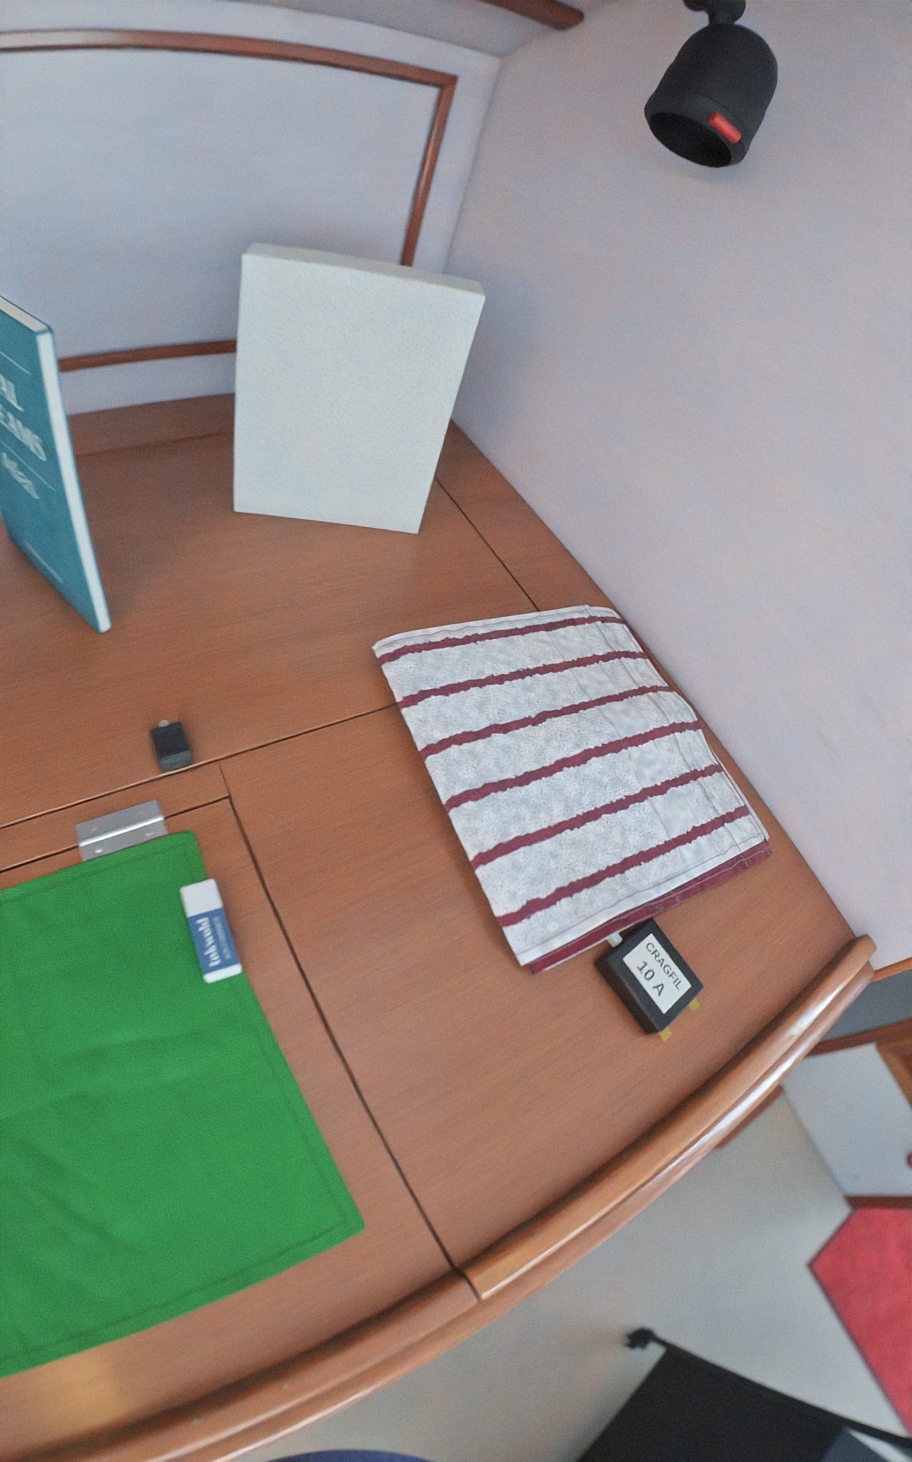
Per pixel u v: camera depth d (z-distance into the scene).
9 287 0.443
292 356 0.432
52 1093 0.264
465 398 0.715
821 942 0.438
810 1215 0.998
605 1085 0.342
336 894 0.375
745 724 0.508
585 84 0.407
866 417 0.342
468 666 0.478
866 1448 0.374
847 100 0.256
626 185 0.424
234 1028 0.313
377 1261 0.259
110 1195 0.244
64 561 0.398
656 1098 0.343
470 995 0.358
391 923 0.373
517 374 0.624
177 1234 0.242
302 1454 0.343
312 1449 0.614
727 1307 0.865
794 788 0.479
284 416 0.475
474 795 0.414
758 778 0.510
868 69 0.235
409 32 0.419
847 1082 1.000
